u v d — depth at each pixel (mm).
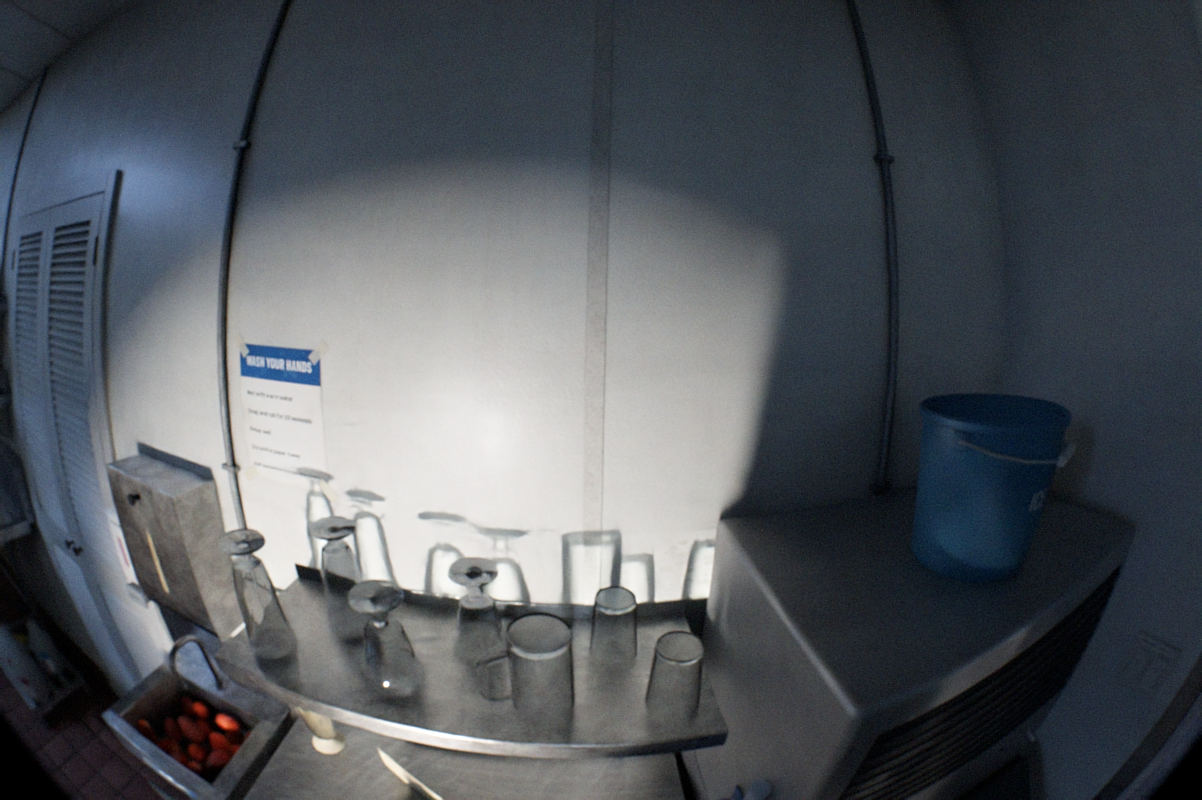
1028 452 283
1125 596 218
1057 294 527
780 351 624
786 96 645
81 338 504
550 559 585
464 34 612
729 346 619
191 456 539
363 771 378
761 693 334
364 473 571
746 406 617
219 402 553
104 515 486
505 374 594
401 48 604
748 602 424
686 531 602
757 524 553
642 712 371
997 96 631
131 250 542
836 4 668
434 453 581
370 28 601
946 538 341
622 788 444
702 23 641
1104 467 364
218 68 574
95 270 513
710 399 613
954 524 335
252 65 581
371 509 568
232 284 565
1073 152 457
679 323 615
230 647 311
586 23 627
